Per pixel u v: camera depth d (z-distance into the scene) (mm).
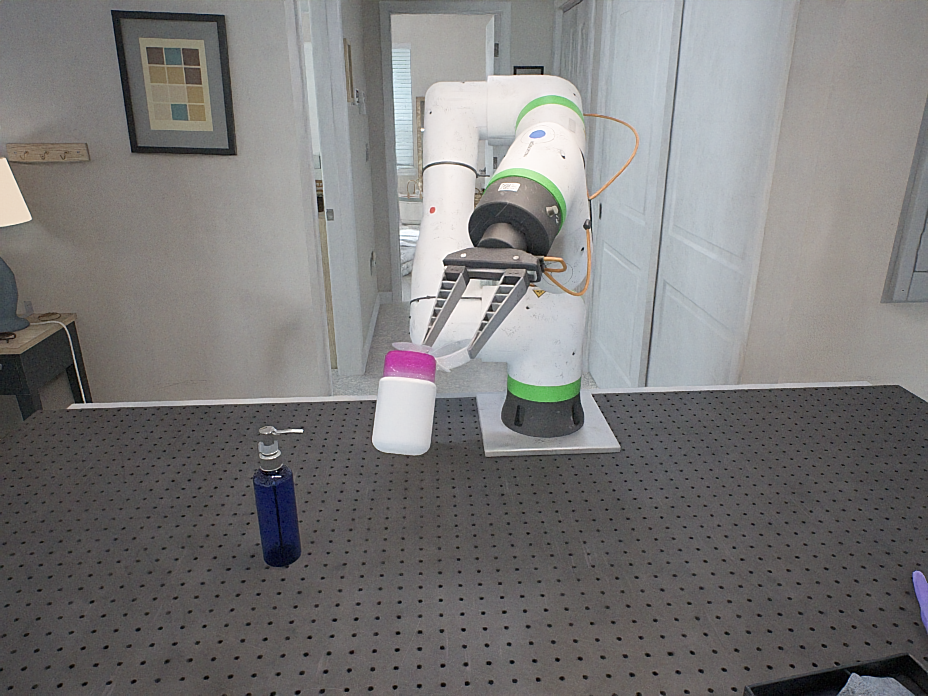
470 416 1275
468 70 8033
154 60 1981
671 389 1397
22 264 2182
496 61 4676
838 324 1640
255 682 692
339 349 3719
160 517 968
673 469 1088
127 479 1066
